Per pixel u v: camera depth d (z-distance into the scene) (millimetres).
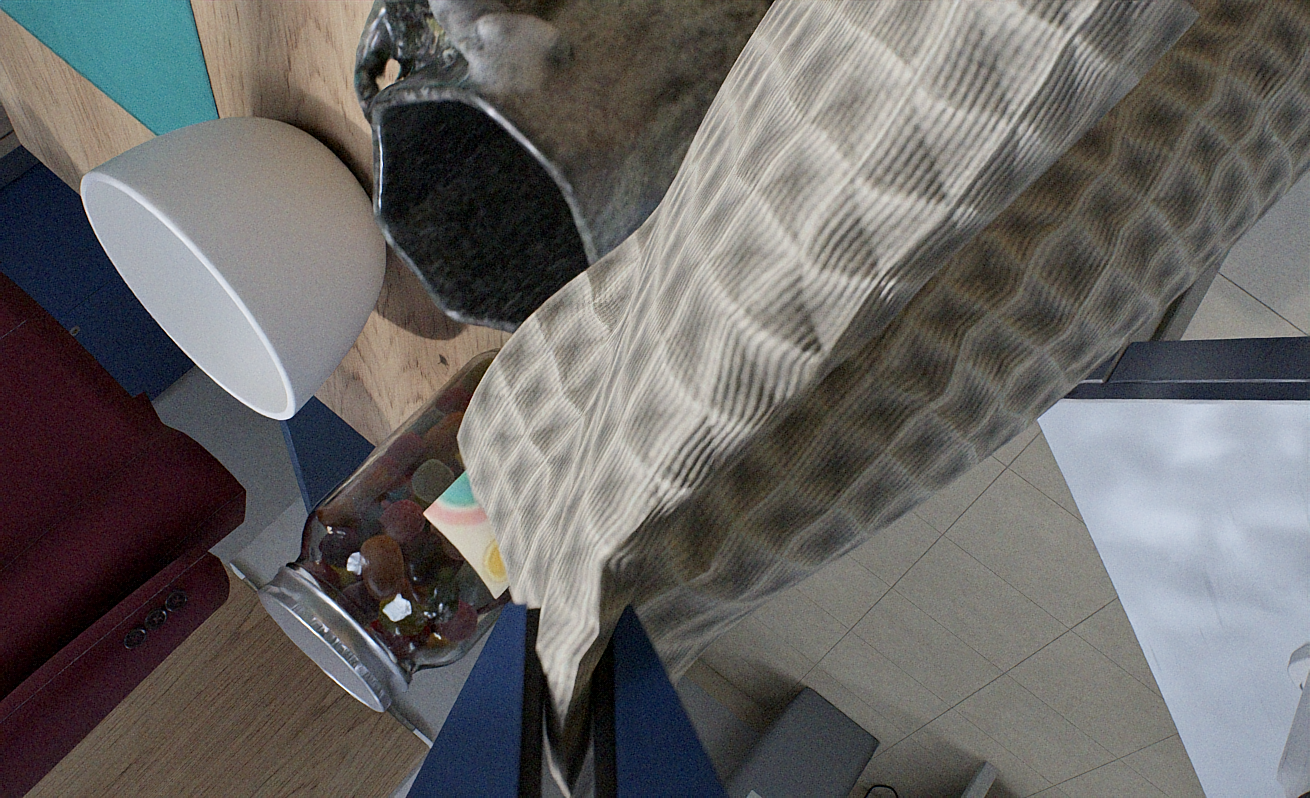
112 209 545
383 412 758
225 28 528
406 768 1627
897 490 154
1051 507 1871
